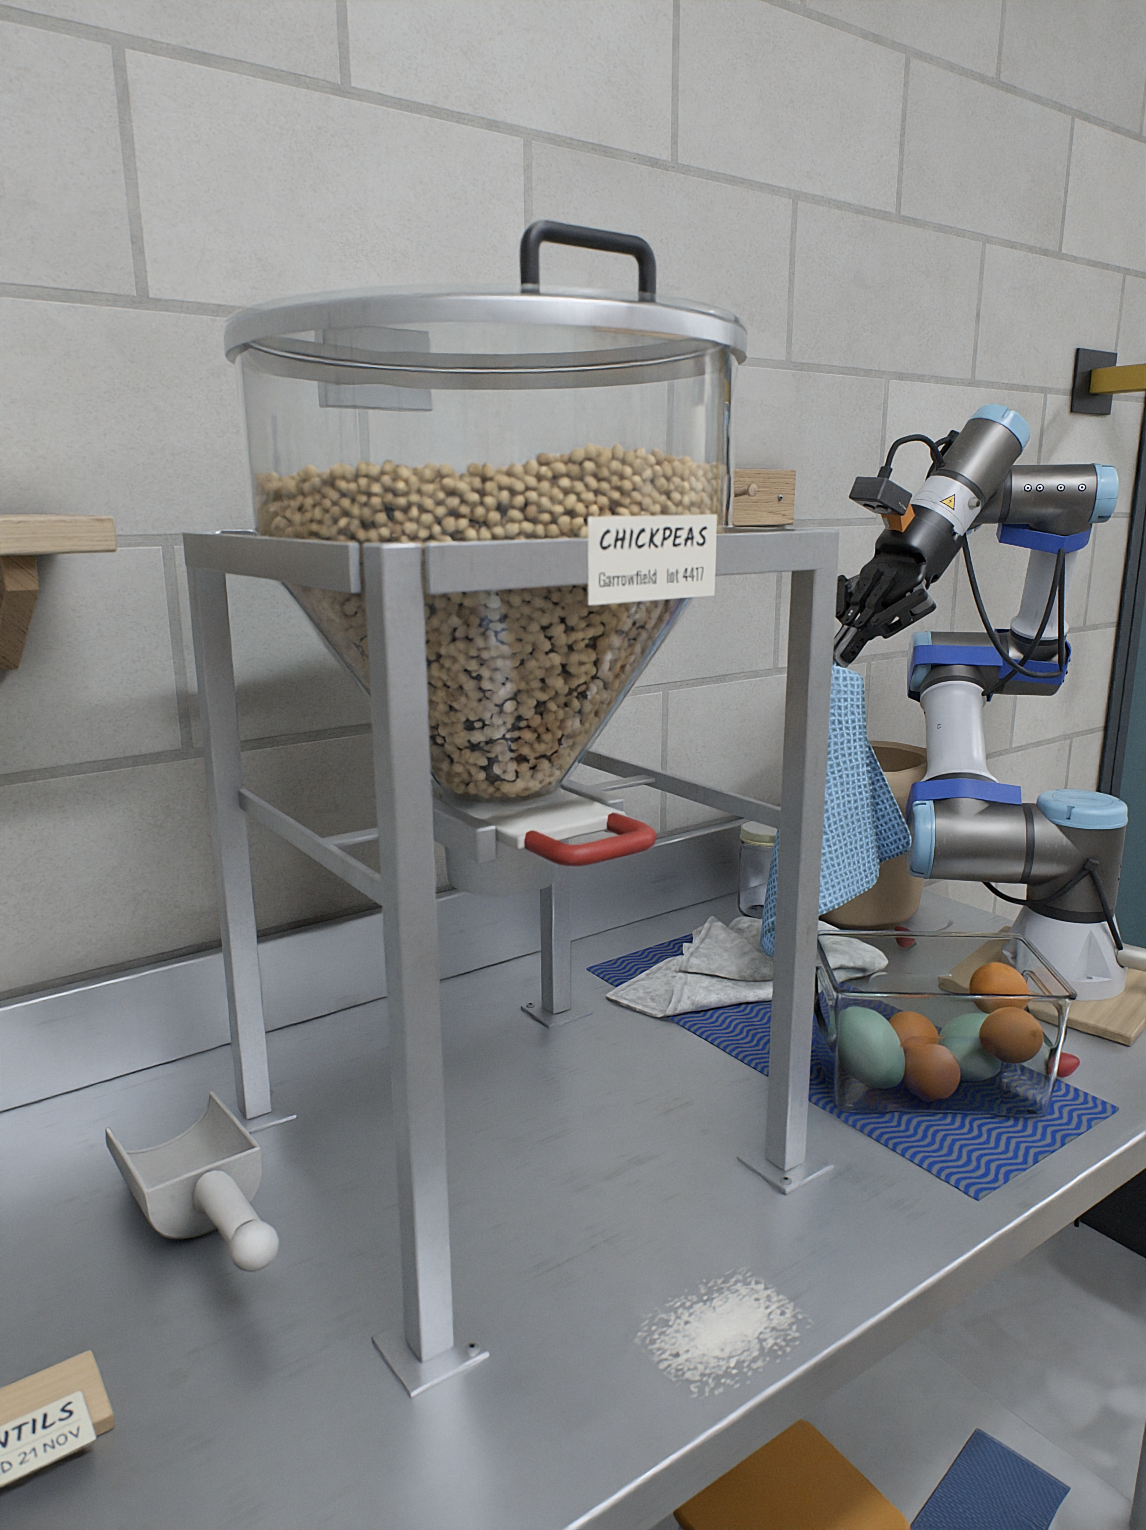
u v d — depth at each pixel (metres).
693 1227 0.788
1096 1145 0.885
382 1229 0.788
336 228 0.983
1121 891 2.453
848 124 1.330
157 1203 0.745
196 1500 0.575
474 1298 0.720
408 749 0.568
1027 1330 1.665
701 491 0.686
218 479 0.965
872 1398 1.474
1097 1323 1.678
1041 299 1.634
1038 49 1.514
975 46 1.436
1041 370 1.670
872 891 1.291
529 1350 0.675
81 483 0.900
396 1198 0.823
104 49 0.848
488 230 1.072
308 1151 0.884
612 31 1.110
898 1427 1.428
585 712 0.748
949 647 1.247
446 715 0.722
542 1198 0.822
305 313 0.594
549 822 0.750
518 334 0.711
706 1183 0.839
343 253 0.991
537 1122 0.923
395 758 0.564
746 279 1.282
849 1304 0.712
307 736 1.066
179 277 0.913
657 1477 0.592
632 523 0.617
